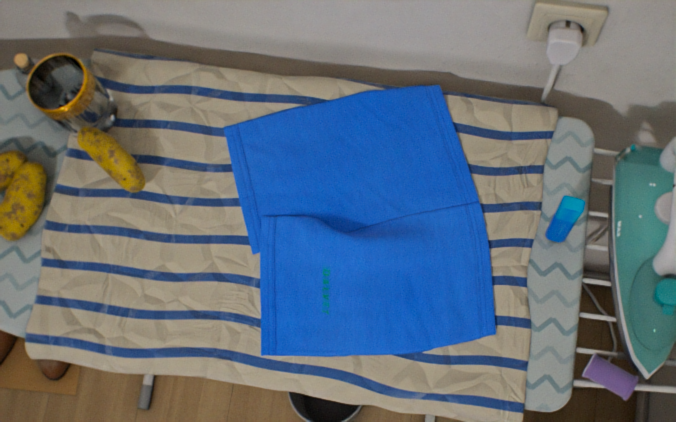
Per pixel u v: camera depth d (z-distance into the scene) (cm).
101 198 121.3
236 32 125.6
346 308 117.1
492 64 124.4
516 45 118.9
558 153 122.6
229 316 117.4
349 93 124.4
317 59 129.8
